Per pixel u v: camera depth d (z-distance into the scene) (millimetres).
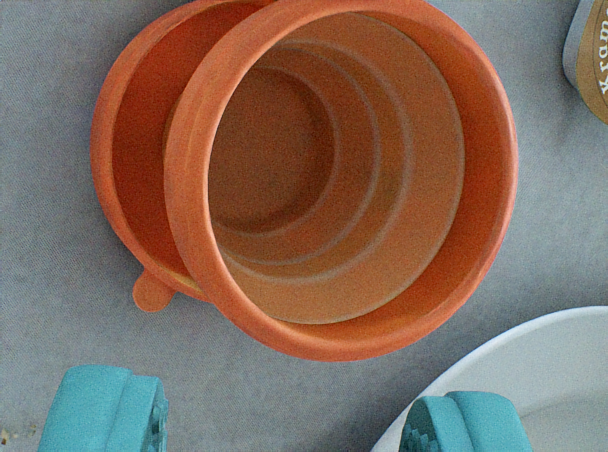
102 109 220
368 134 233
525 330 280
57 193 232
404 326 192
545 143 295
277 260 227
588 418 318
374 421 287
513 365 282
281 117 249
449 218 213
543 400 295
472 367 274
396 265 215
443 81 204
